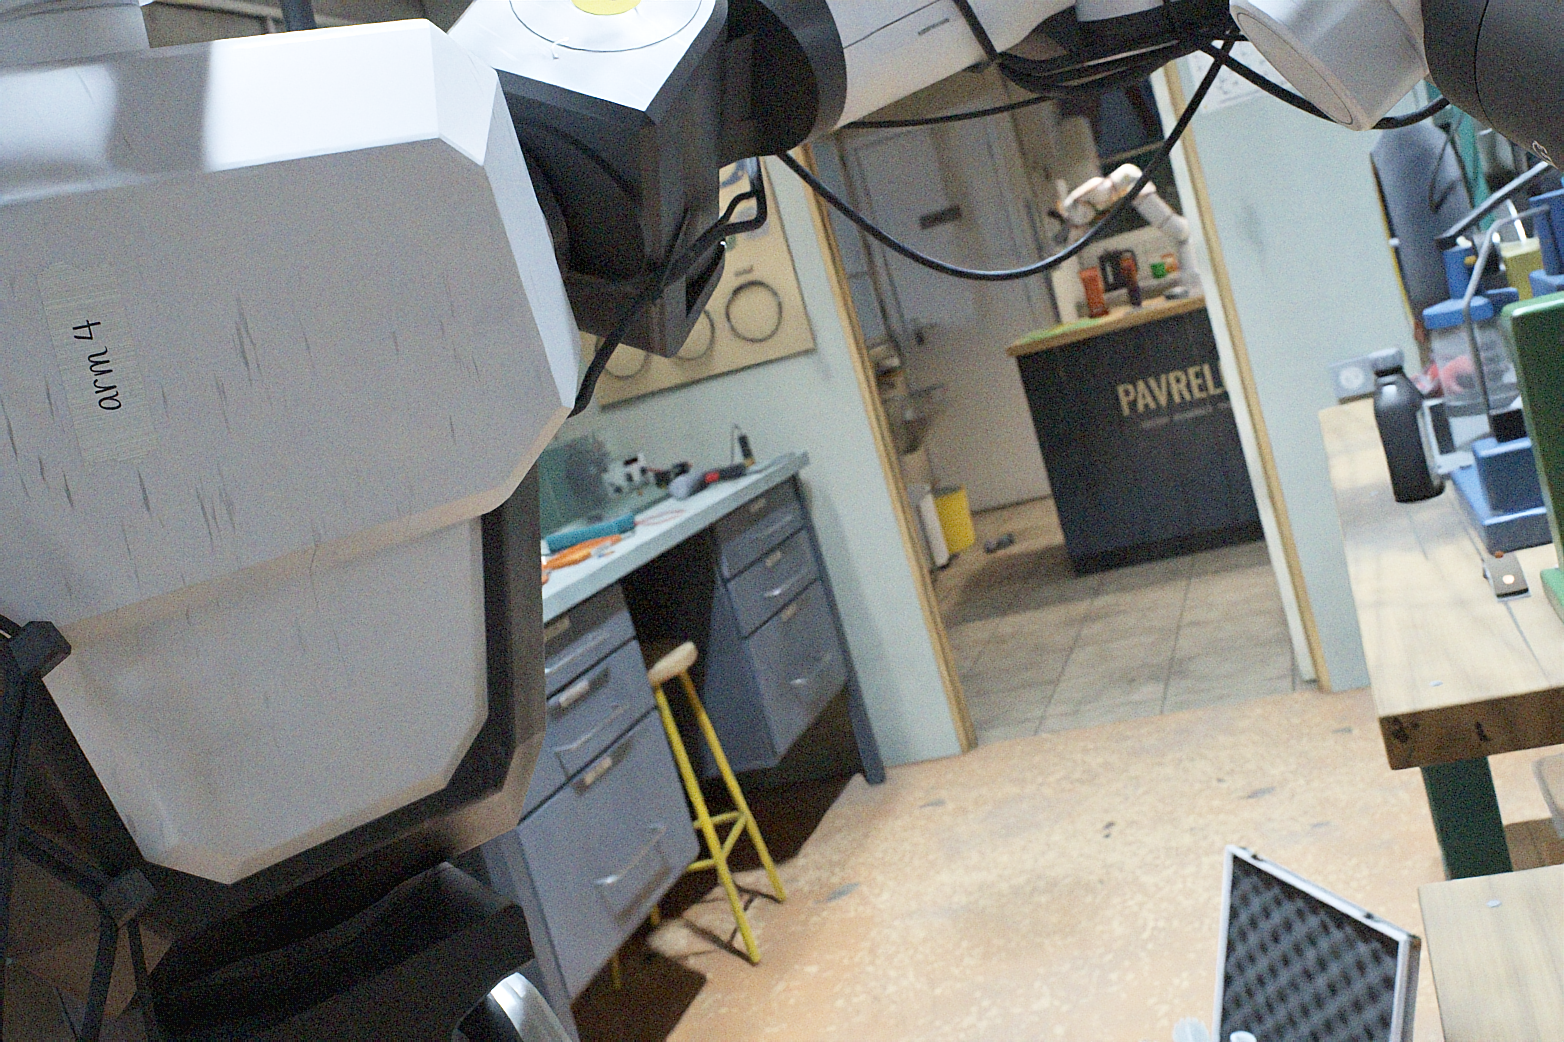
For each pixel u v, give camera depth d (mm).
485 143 497
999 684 4540
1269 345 3558
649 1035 2849
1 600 407
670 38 581
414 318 477
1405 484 1507
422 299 478
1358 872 2702
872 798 3829
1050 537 6639
